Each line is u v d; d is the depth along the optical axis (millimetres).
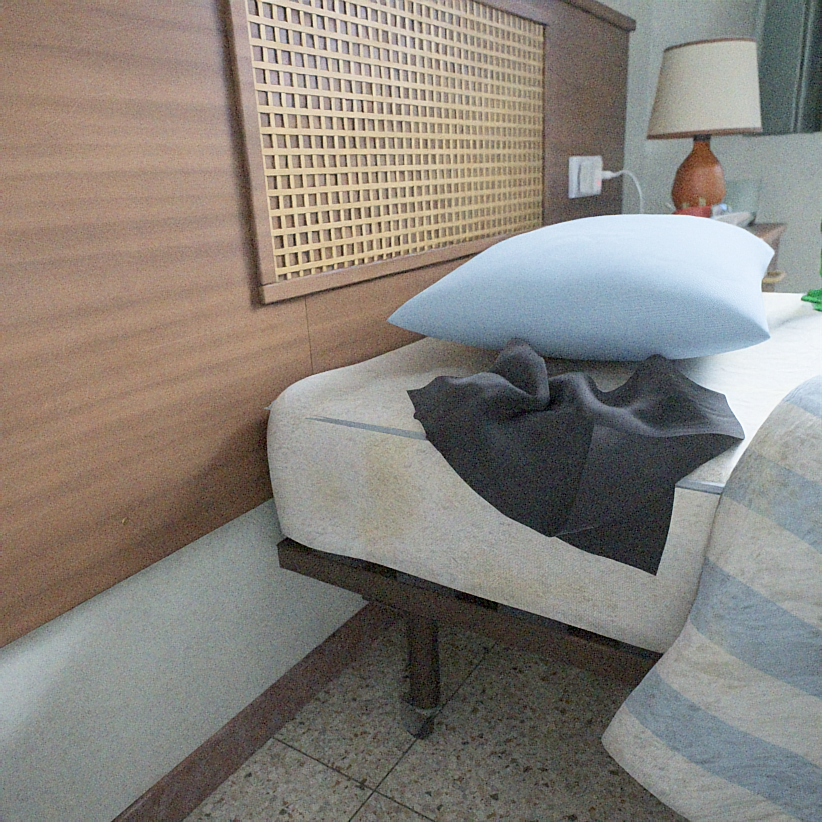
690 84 1480
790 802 550
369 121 928
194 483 760
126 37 627
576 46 1461
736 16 1815
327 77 850
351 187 909
